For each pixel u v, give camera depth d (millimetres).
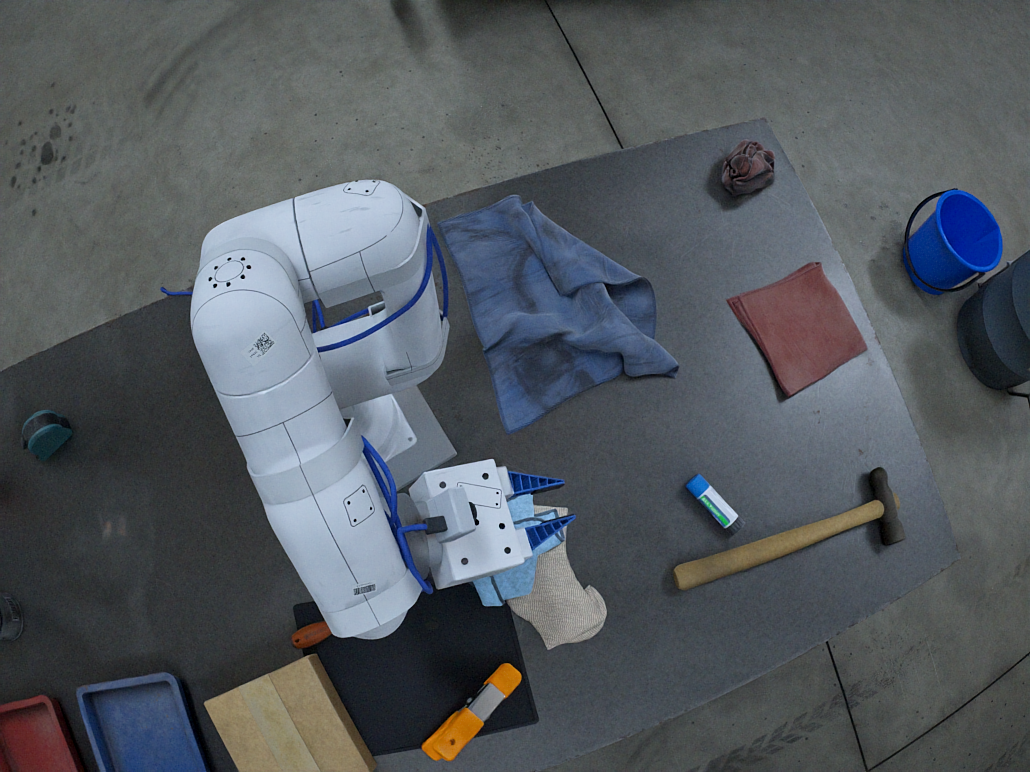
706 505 940
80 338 947
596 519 942
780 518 961
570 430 973
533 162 2066
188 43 2122
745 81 2232
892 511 943
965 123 2312
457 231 1038
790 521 961
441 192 2015
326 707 796
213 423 933
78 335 947
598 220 1064
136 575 862
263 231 481
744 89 2221
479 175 2039
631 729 867
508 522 625
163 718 805
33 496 872
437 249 594
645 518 948
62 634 821
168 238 1912
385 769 825
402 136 2059
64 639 819
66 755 738
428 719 849
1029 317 1663
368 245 503
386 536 496
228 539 891
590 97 2151
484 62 2161
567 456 963
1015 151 2311
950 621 1781
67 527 867
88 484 888
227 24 2154
